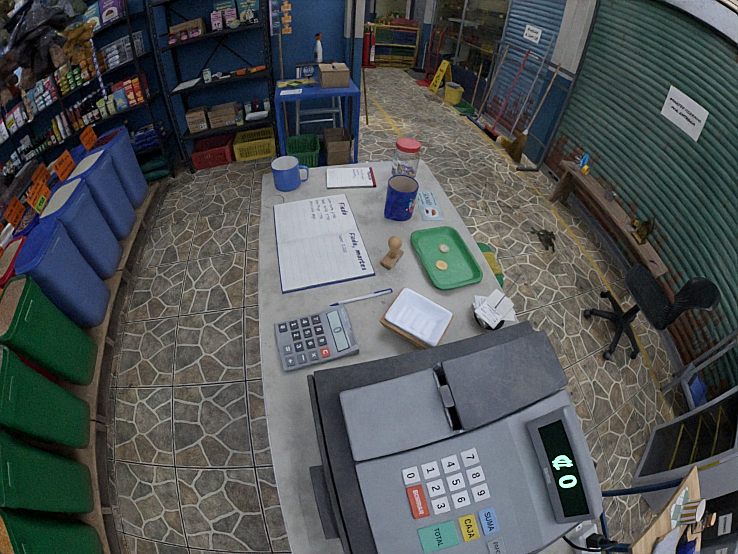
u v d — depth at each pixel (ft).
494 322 1.828
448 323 1.763
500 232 6.890
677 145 3.812
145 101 5.494
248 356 4.596
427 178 2.998
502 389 1.112
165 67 5.825
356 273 2.131
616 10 3.558
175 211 6.785
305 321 1.829
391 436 1.088
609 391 4.263
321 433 1.204
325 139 6.482
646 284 4.229
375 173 2.988
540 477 0.863
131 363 4.157
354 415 1.160
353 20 6.086
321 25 6.369
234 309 5.136
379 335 1.859
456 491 0.926
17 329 1.758
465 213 7.232
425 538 0.820
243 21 5.410
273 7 4.686
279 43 6.346
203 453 3.457
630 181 5.806
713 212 3.149
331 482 1.059
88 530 1.494
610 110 5.721
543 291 5.807
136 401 3.738
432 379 1.212
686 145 3.509
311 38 6.651
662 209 4.859
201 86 5.885
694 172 3.511
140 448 3.233
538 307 5.534
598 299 5.737
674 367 4.400
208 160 8.404
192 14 4.843
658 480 2.220
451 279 2.160
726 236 2.829
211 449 3.525
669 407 3.747
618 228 5.879
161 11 4.311
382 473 1.040
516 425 1.024
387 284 2.112
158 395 3.904
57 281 2.908
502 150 9.916
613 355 4.779
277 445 1.381
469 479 0.936
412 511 0.909
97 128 6.170
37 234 2.862
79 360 3.148
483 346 1.494
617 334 4.666
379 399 1.191
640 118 4.738
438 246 2.364
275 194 2.694
